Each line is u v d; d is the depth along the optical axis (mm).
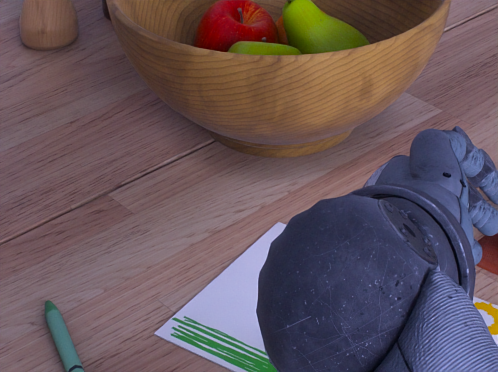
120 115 1056
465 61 1127
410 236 407
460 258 456
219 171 978
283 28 1059
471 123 1033
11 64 1141
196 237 904
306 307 393
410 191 462
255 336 807
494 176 617
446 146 553
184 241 900
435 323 384
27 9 1156
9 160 999
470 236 501
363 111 931
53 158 1000
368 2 1087
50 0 1149
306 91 890
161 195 951
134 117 1052
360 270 390
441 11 935
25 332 816
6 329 819
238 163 987
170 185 963
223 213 929
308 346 395
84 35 1188
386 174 556
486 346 385
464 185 524
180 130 1033
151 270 872
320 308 392
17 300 845
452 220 463
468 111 1050
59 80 1112
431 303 389
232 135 955
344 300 389
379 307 389
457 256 457
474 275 484
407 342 385
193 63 892
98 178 973
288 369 405
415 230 419
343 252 393
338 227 399
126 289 854
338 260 392
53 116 1057
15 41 1181
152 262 879
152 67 926
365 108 928
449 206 501
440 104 1060
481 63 1123
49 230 915
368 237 395
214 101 909
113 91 1092
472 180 617
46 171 984
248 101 898
